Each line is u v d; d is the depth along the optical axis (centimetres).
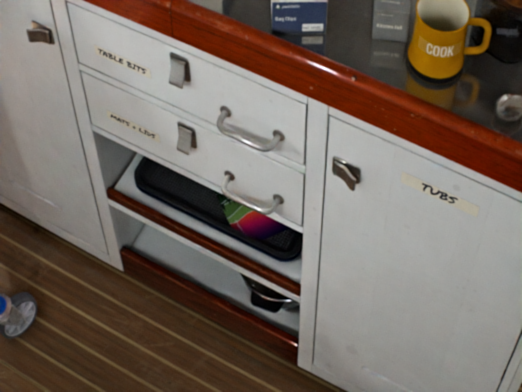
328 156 144.5
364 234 153.7
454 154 128.2
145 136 168.8
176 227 186.4
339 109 134.7
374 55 136.4
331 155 143.9
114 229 202.2
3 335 208.0
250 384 205.8
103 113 171.0
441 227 141.6
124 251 208.1
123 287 220.4
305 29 138.5
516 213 130.2
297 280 181.6
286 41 133.6
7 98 187.1
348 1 142.9
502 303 146.5
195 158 165.0
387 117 130.4
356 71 130.0
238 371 207.6
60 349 211.4
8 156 205.5
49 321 215.6
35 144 194.3
